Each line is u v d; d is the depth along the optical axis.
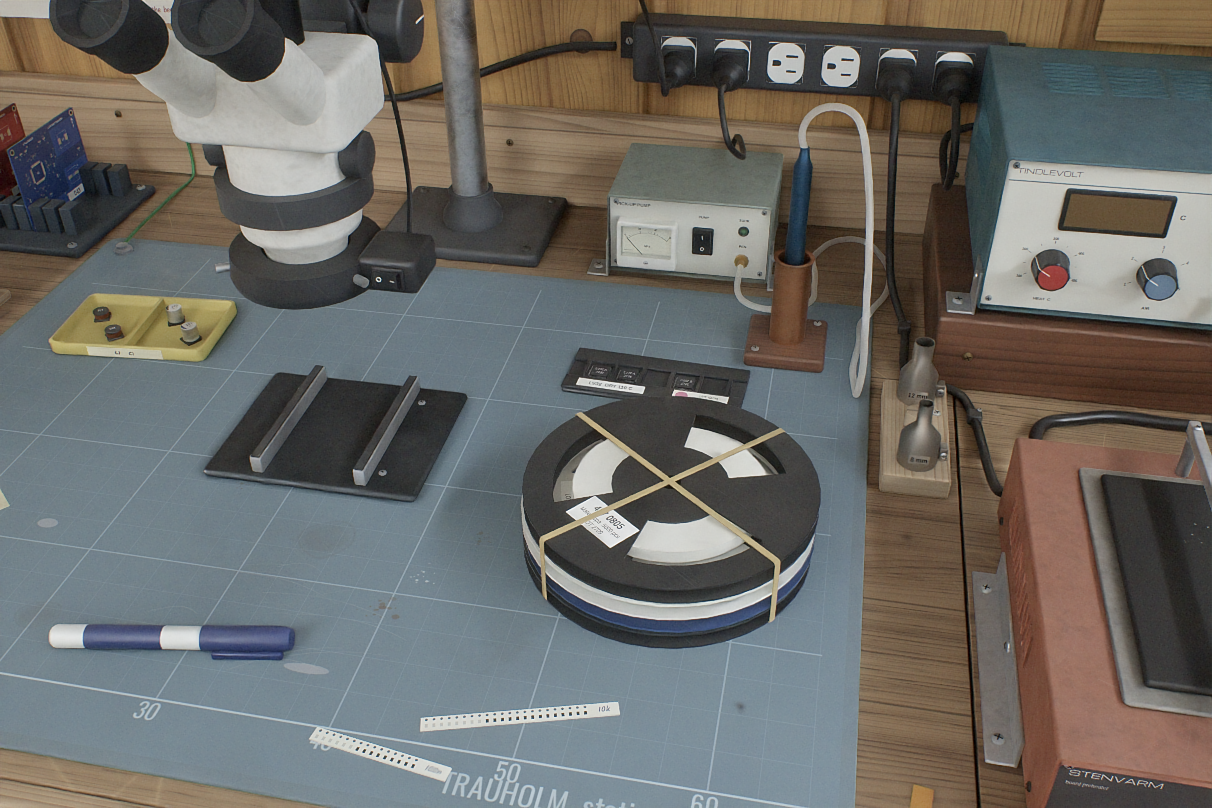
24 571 0.713
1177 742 0.519
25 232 1.062
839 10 0.972
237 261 0.707
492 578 0.702
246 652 0.651
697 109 1.048
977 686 0.635
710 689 0.631
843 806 0.572
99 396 0.861
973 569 0.707
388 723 0.616
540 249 1.017
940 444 0.758
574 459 0.753
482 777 0.588
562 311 0.948
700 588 0.629
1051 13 0.940
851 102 1.016
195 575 0.708
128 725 0.617
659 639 0.659
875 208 1.046
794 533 0.661
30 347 0.916
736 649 0.654
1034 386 0.842
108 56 0.557
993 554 0.717
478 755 0.599
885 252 0.932
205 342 0.896
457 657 0.652
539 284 0.983
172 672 0.646
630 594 0.639
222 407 0.847
